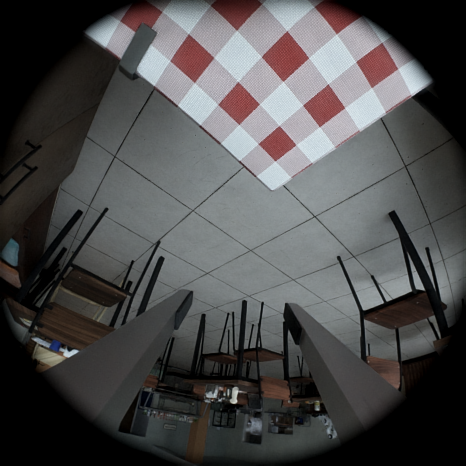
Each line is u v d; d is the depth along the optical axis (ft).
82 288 4.246
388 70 0.457
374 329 8.131
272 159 0.683
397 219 3.612
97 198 4.359
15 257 3.497
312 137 0.616
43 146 1.926
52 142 2.067
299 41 0.448
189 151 3.384
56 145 2.210
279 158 0.677
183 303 0.369
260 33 0.446
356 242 4.501
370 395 0.176
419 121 2.593
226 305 7.560
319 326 0.331
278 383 5.882
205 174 3.669
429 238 4.166
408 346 9.833
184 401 24.590
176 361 17.736
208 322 9.087
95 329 3.446
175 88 0.555
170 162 3.566
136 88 2.740
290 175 0.718
